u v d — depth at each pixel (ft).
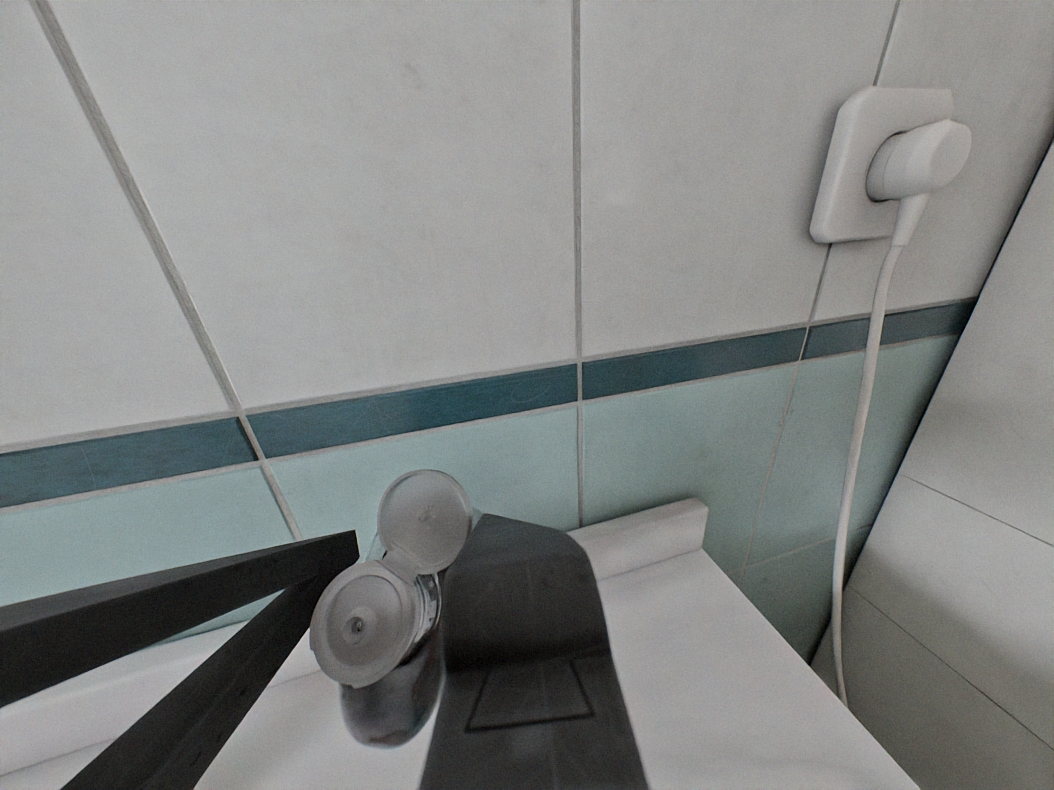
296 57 0.463
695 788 0.589
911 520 1.265
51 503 0.586
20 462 0.548
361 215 0.548
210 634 0.724
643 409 0.859
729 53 0.606
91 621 0.171
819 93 0.677
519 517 0.882
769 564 1.323
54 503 0.588
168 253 0.505
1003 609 1.081
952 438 1.123
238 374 0.585
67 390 0.531
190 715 0.217
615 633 0.823
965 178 0.860
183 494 0.636
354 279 0.579
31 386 0.518
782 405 0.997
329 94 0.486
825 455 1.151
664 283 0.742
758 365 0.905
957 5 0.687
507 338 0.692
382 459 0.717
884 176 0.687
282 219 0.523
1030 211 0.911
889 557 1.353
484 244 0.614
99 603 0.174
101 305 0.505
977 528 1.104
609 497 0.945
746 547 1.233
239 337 0.566
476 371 0.700
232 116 0.468
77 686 0.652
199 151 0.472
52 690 0.649
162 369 0.554
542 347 0.721
